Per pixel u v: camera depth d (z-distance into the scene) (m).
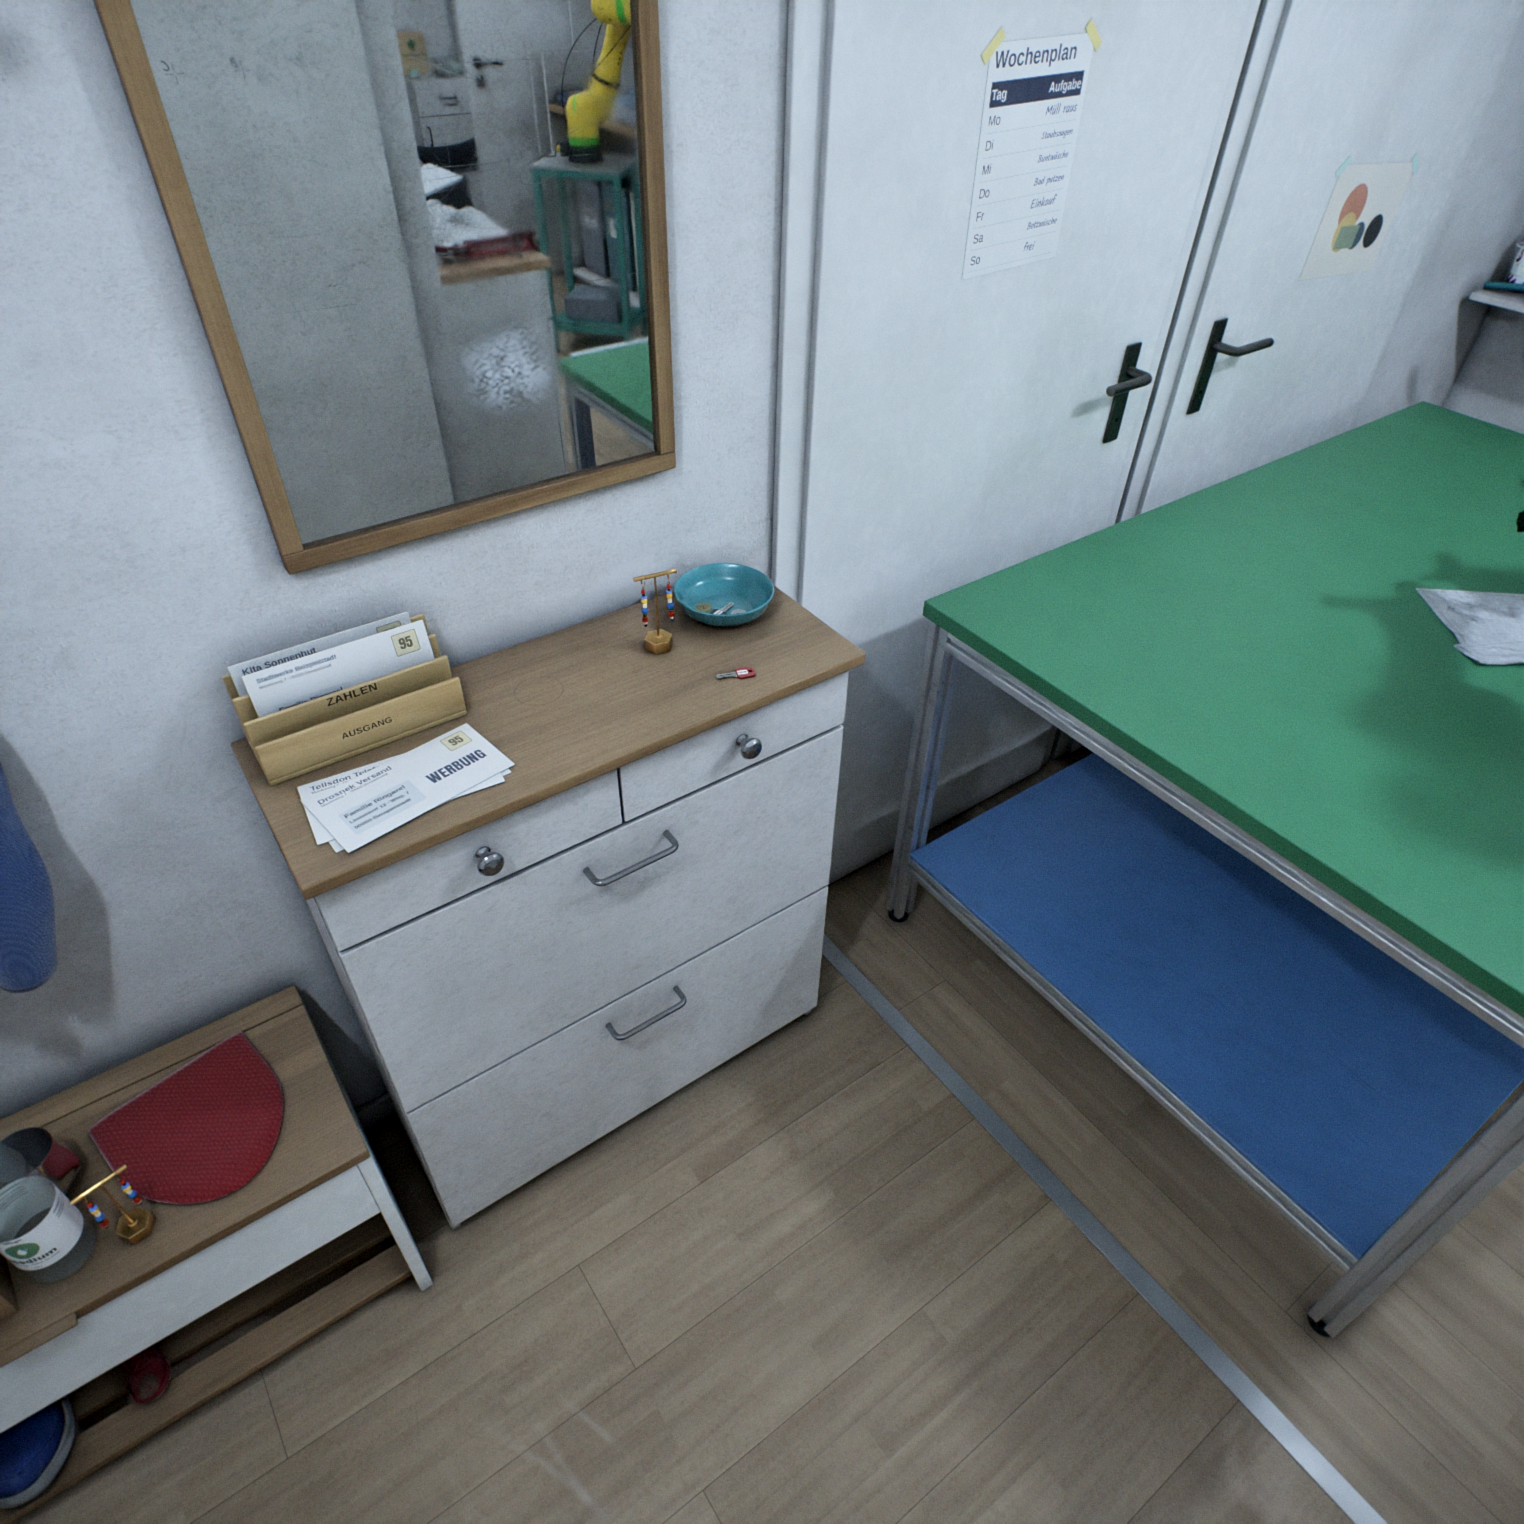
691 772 1.381
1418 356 2.672
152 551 1.097
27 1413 1.235
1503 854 1.286
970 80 1.345
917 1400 1.529
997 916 1.956
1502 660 1.606
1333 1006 1.813
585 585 1.468
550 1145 1.706
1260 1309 1.639
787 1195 1.766
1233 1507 1.436
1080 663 1.588
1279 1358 1.585
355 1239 1.629
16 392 0.950
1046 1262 1.689
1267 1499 1.444
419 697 1.248
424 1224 1.714
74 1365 1.238
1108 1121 1.887
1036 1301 1.641
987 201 1.476
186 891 1.357
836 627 1.815
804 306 1.405
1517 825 1.327
